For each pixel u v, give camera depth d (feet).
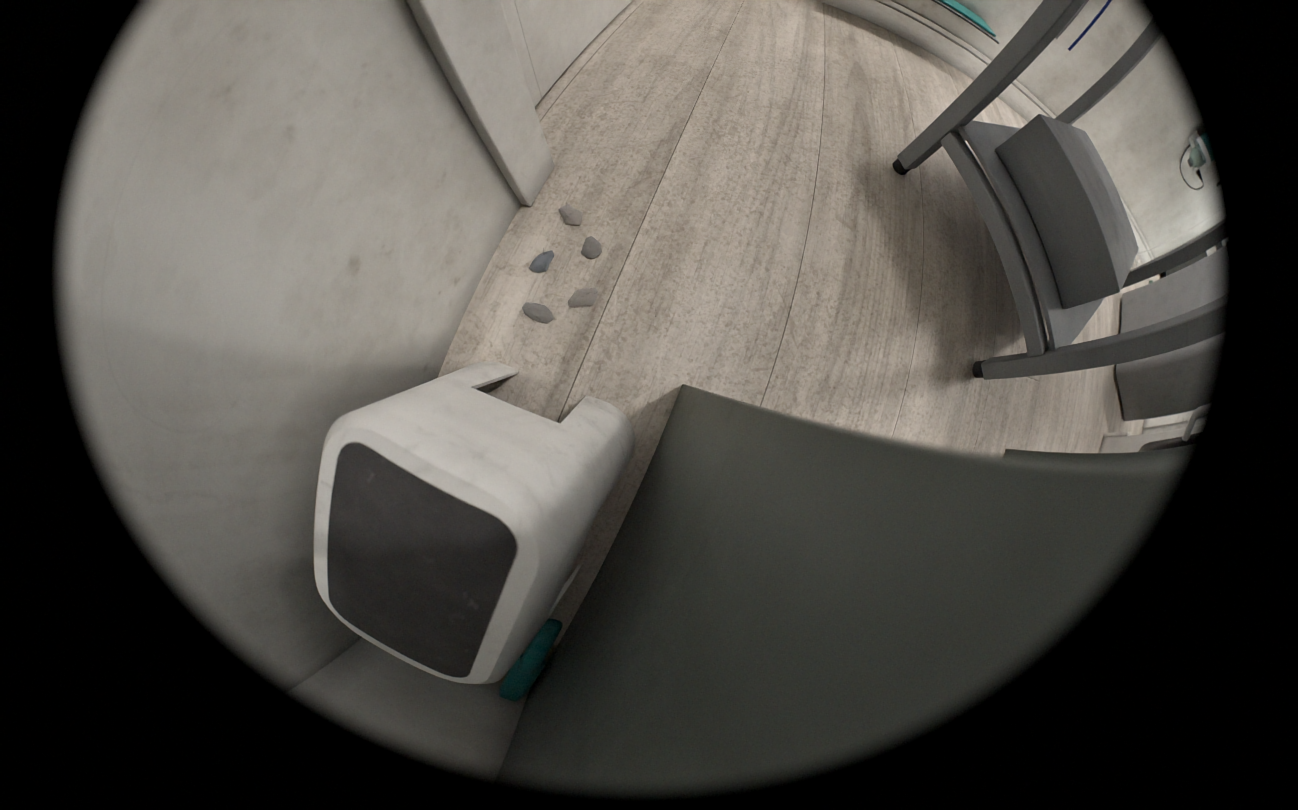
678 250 1.309
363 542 0.356
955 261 1.336
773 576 0.195
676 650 0.212
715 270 1.288
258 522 0.300
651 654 0.242
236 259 0.322
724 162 1.438
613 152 1.439
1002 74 0.658
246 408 0.354
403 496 0.399
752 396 1.151
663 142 1.461
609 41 1.701
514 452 0.546
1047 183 0.749
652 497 0.783
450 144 0.798
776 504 0.268
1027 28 0.429
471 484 0.420
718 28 1.783
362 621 0.267
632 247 1.308
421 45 0.529
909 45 1.968
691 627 0.232
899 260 1.325
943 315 1.250
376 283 0.716
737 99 1.566
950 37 1.705
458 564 0.366
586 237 1.316
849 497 0.183
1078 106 0.766
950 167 1.526
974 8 1.290
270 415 0.418
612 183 1.390
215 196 0.251
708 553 0.329
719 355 1.194
